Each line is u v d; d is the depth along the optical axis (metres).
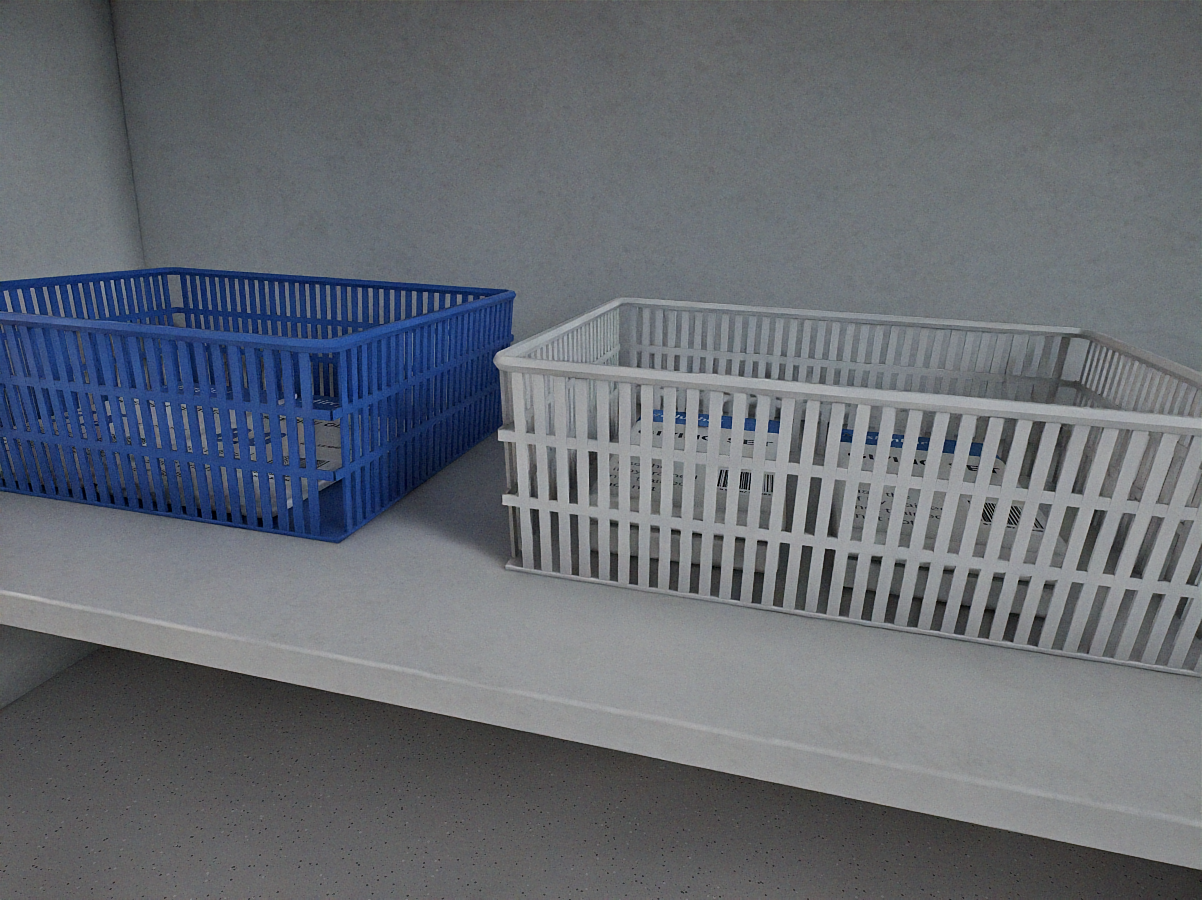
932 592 0.364
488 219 0.778
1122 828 0.269
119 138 0.841
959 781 0.279
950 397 0.333
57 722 0.766
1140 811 0.266
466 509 0.502
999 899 0.608
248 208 0.842
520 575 0.416
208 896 0.584
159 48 0.815
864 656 0.352
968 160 0.658
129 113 0.845
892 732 0.301
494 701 0.322
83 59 0.790
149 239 0.884
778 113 0.685
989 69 0.636
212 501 0.472
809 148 0.686
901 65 0.651
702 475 0.463
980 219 0.668
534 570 0.417
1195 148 0.616
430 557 0.432
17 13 0.720
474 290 0.675
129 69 0.830
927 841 0.662
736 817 0.680
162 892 0.586
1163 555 0.333
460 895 0.593
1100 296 0.662
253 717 0.784
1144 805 0.268
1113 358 0.519
